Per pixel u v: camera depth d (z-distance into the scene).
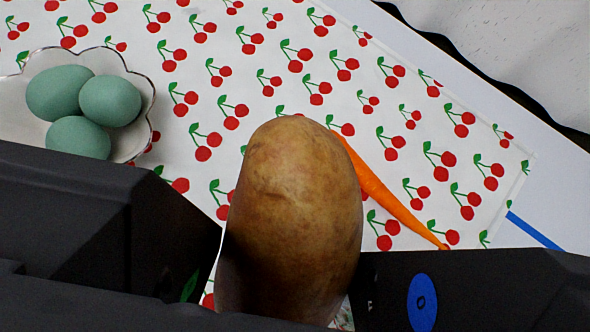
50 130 0.323
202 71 0.432
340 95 0.441
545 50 0.402
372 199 0.403
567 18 0.357
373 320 0.091
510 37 0.414
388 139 0.430
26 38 0.421
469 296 0.054
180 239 0.060
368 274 0.099
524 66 0.436
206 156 0.398
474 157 0.434
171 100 0.415
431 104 0.452
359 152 0.420
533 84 0.456
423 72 0.466
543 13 0.369
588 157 0.453
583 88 0.410
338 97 0.440
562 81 0.424
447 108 0.453
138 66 0.425
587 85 0.405
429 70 0.469
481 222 0.409
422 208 0.406
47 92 0.331
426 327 0.064
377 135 0.429
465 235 0.402
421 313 0.067
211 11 0.461
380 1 0.497
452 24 0.467
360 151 0.420
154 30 0.443
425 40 0.485
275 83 0.437
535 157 0.444
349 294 0.118
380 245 0.388
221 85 0.428
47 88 0.331
